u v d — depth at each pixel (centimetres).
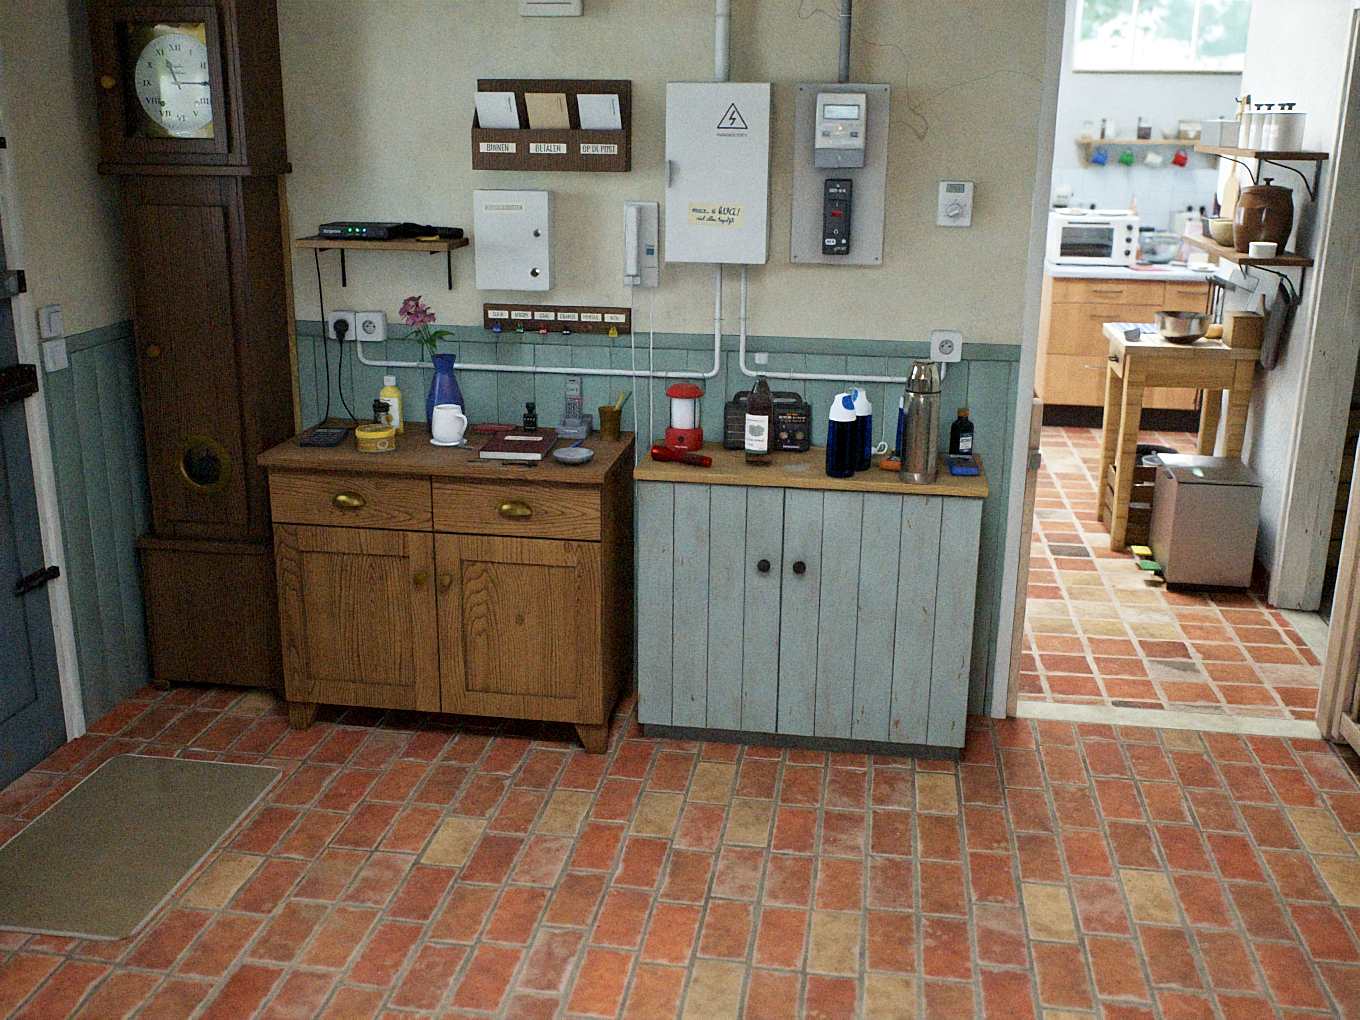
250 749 372.2
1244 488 488.9
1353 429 516.8
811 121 356.4
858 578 353.8
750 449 357.8
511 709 369.2
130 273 374.7
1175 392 748.0
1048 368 755.1
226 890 304.9
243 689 410.5
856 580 354.0
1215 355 516.5
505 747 374.8
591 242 377.6
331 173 383.8
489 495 352.7
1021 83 348.6
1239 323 512.9
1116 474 543.5
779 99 359.0
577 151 362.5
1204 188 938.2
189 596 397.9
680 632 365.9
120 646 398.3
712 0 354.8
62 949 282.8
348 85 375.8
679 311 379.2
